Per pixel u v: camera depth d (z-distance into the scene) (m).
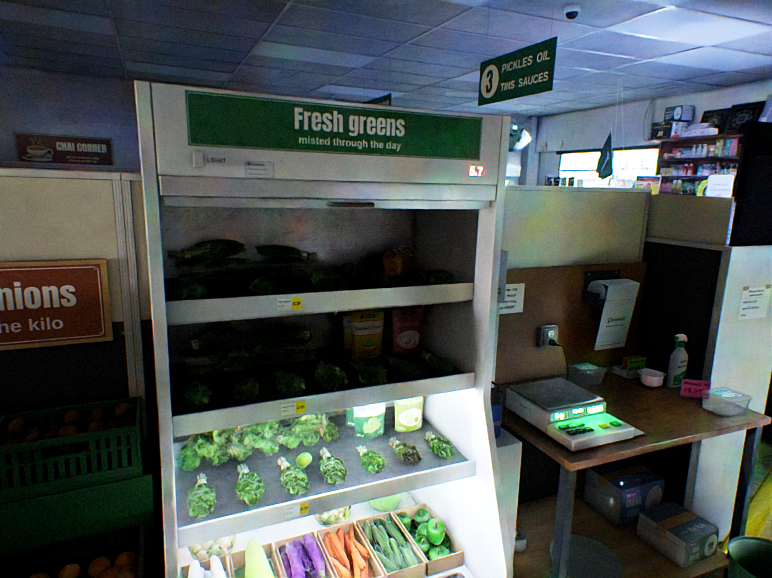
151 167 1.191
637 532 2.539
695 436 2.072
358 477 1.693
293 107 1.291
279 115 1.281
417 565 1.795
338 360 1.892
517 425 2.090
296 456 1.810
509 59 3.521
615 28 4.295
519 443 1.990
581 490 2.896
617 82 6.533
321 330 2.029
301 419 1.872
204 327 1.846
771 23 4.186
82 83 7.115
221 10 4.130
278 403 1.484
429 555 1.875
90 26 4.751
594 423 2.019
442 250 1.906
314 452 1.839
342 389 1.633
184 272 1.659
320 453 1.820
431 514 2.081
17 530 1.557
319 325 2.022
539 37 4.605
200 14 4.262
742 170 3.907
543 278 2.497
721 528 2.760
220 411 1.421
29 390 1.752
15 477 1.537
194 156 1.214
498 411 1.999
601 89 7.011
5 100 6.831
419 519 2.062
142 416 1.899
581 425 1.987
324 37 4.785
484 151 1.537
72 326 1.739
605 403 2.110
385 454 1.838
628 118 8.085
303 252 1.823
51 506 1.580
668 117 7.175
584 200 2.547
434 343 2.004
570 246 2.569
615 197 2.624
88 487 1.614
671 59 5.307
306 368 1.804
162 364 1.285
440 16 4.093
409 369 1.736
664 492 2.771
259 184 1.294
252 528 1.485
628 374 2.658
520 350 2.527
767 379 2.668
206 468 1.725
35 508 1.564
